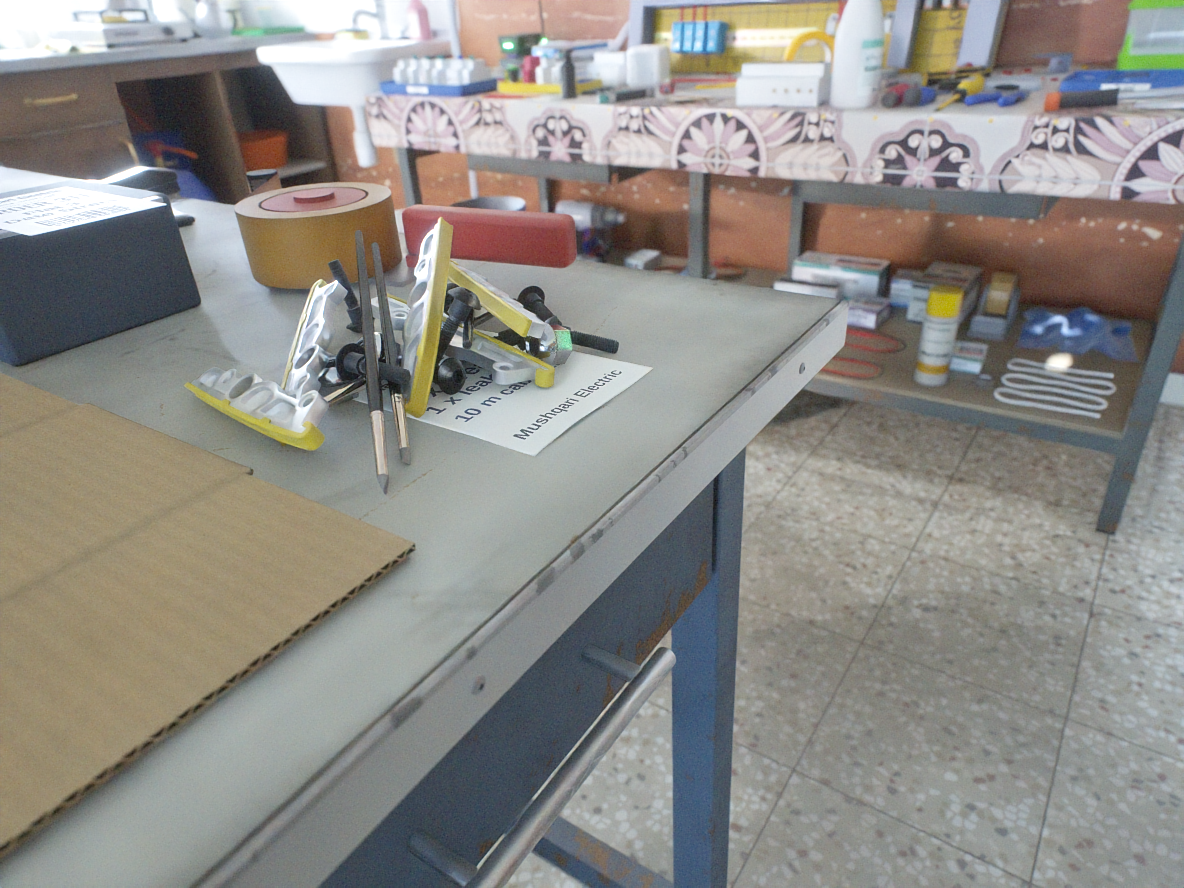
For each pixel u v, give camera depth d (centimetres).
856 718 125.4
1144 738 120.4
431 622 27.2
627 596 46.4
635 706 40.0
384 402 41.8
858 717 125.6
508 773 40.0
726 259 255.7
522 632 28.4
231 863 20.2
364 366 39.9
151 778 22.5
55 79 247.6
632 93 179.0
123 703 23.9
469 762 36.9
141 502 33.3
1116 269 199.3
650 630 50.3
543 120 187.1
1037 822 109.6
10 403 42.3
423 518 32.5
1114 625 140.1
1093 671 131.6
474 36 272.5
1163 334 141.5
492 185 295.6
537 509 32.7
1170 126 125.8
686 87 194.9
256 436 39.4
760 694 130.4
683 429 37.7
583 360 45.1
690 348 45.8
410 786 25.1
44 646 26.2
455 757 35.8
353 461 36.8
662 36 221.1
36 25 281.4
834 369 182.7
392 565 29.2
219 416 41.5
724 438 39.5
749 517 172.3
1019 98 141.9
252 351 48.8
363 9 274.8
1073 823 109.3
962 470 183.9
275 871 21.2
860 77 150.1
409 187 226.0
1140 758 117.5
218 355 48.5
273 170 68.1
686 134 169.1
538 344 44.5
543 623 29.4
